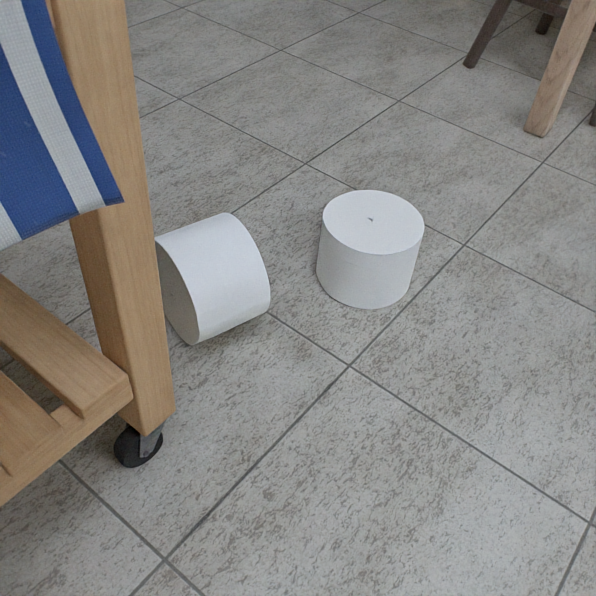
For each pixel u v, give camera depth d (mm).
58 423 473
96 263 434
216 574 568
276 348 758
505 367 763
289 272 853
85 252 435
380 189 1004
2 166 209
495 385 743
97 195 236
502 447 683
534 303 845
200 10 1447
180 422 677
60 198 229
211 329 694
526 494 646
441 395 727
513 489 649
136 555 575
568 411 724
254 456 654
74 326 760
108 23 325
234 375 726
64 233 876
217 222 708
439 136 1131
